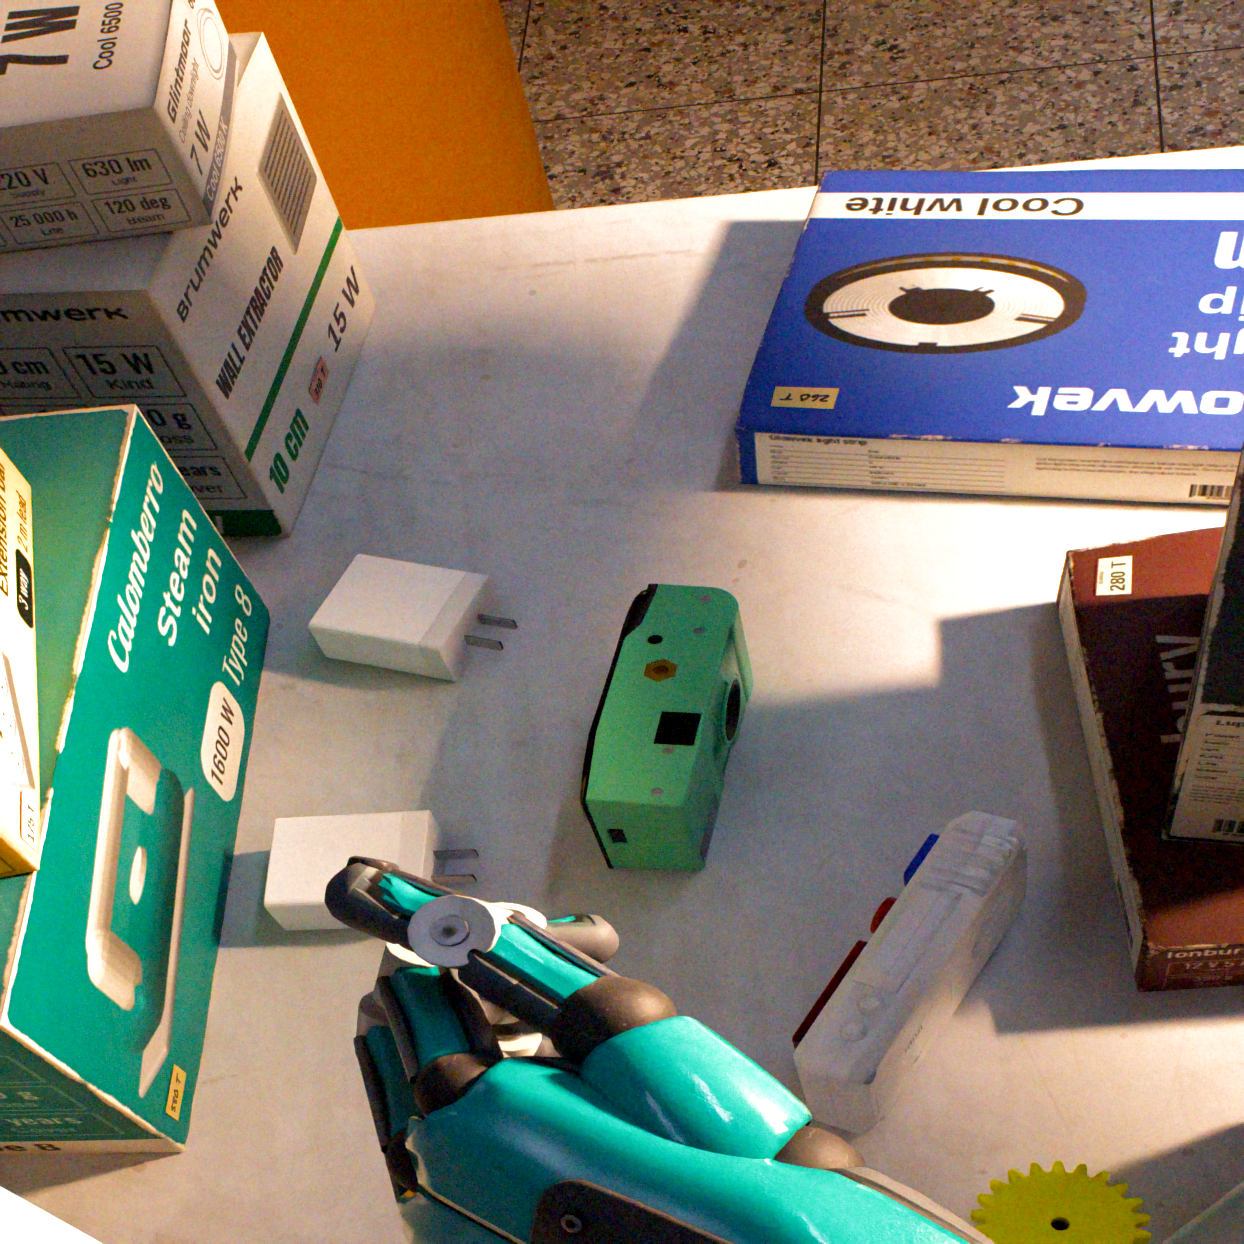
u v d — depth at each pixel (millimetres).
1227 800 594
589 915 276
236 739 763
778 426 758
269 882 712
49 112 653
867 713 727
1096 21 1964
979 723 715
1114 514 749
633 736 671
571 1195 221
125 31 668
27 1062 595
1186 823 615
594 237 886
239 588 774
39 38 677
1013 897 646
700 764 670
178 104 665
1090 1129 629
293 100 1495
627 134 2027
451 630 753
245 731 773
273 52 1452
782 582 766
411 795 752
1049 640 726
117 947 643
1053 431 728
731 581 771
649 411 826
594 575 787
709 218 876
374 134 1581
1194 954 615
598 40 2113
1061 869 678
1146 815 636
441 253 902
